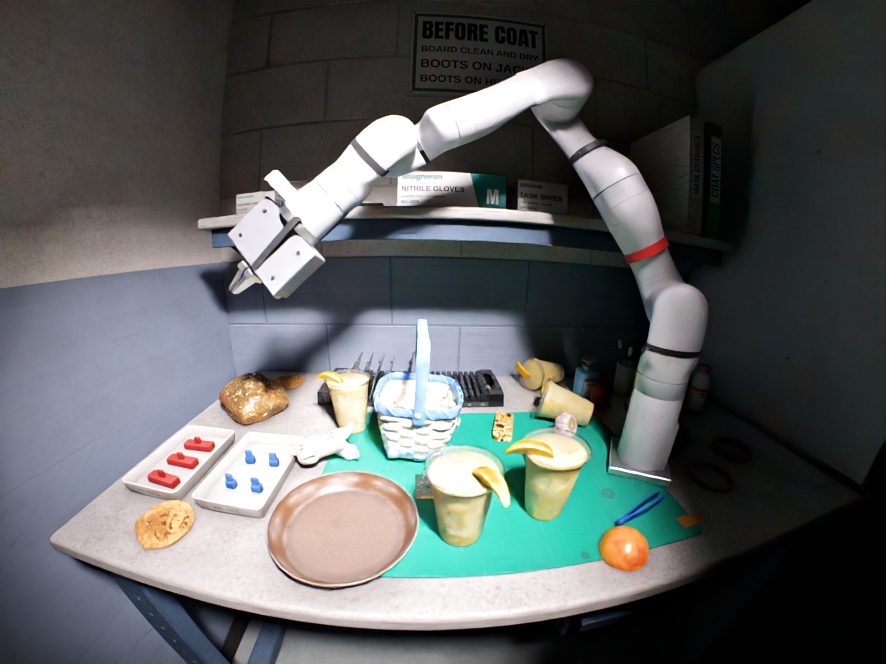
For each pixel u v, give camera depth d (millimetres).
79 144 328
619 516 393
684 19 663
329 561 319
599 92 749
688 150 555
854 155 330
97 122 350
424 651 761
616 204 418
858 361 362
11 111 210
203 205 716
